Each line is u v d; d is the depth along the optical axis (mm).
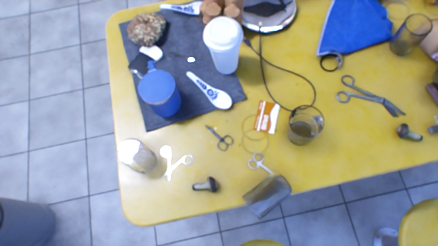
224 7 854
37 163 1571
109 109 1657
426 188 1447
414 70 828
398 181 1463
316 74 837
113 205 1483
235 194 737
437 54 806
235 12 813
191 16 915
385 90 812
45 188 1525
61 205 1493
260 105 812
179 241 1414
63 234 1447
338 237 1390
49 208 1474
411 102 798
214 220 1439
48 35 1840
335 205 1438
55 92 1707
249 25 891
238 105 816
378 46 858
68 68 1756
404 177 1468
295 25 894
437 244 958
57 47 1809
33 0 1936
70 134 1618
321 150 765
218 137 784
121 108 828
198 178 754
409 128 774
